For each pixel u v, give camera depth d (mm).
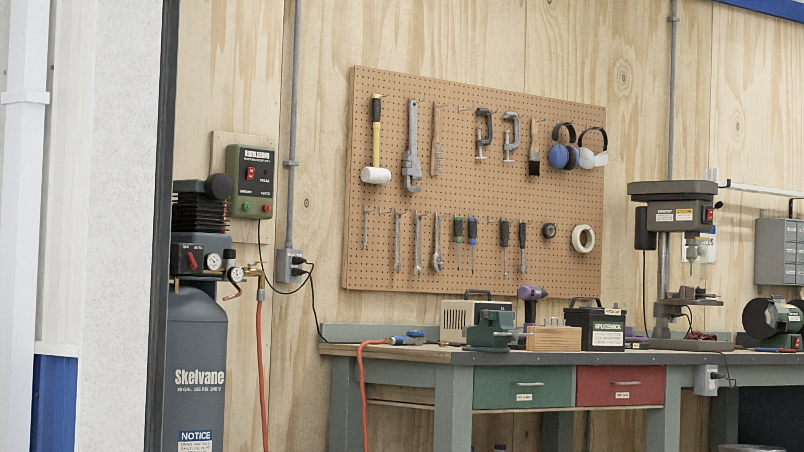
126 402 3872
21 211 3918
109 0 3849
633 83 6861
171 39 4097
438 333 6013
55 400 3902
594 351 5753
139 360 3898
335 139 5717
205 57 5333
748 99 7431
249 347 5447
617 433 6768
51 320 3914
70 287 3877
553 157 6394
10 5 4128
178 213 4986
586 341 5742
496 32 6286
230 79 5403
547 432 6384
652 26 6953
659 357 5895
